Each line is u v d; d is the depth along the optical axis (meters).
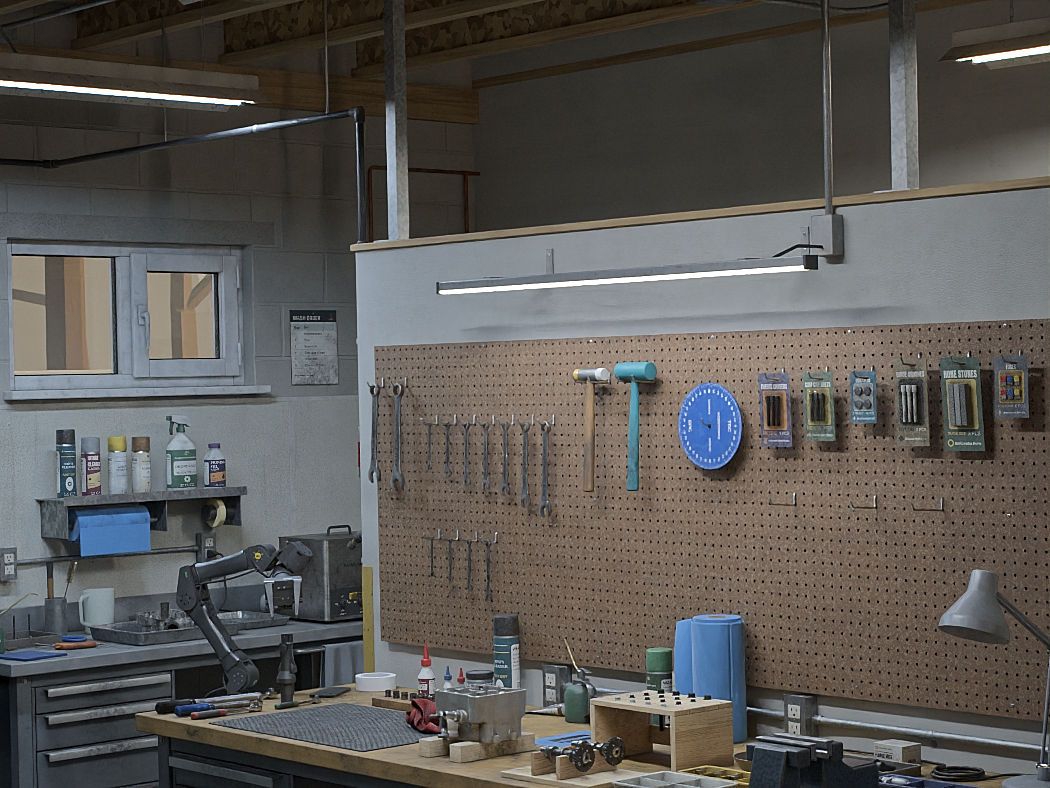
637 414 5.156
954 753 4.575
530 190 8.491
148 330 7.699
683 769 4.544
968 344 4.500
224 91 6.400
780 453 4.889
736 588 4.996
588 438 5.265
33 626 7.349
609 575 5.306
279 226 8.100
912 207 4.628
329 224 8.252
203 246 7.944
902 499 4.636
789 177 7.504
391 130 5.998
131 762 6.926
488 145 8.670
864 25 7.247
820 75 7.392
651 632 5.203
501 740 4.784
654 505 5.187
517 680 5.496
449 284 5.426
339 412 8.270
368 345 6.031
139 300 7.734
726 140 7.719
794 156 7.486
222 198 7.925
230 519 7.778
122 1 7.304
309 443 8.174
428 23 7.085
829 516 4.786
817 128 7.407
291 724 5.292
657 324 5.198
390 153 6.004
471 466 5.682
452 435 5.737
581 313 5.393
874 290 4.708
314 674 8.184
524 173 8.515
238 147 7.975
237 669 5.952
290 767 5.129
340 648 7.364
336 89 8.231
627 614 5.263
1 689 6.830
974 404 4.456
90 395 7.480
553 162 8.390
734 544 4.998
